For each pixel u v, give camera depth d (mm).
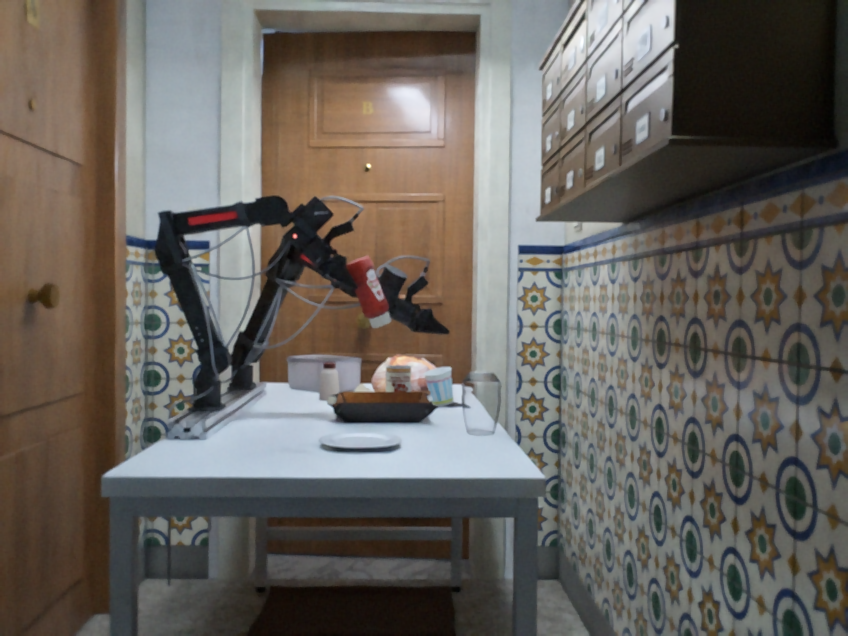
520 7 2773
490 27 2769
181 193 2754
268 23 2889
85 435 2369
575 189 1644
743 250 1334
